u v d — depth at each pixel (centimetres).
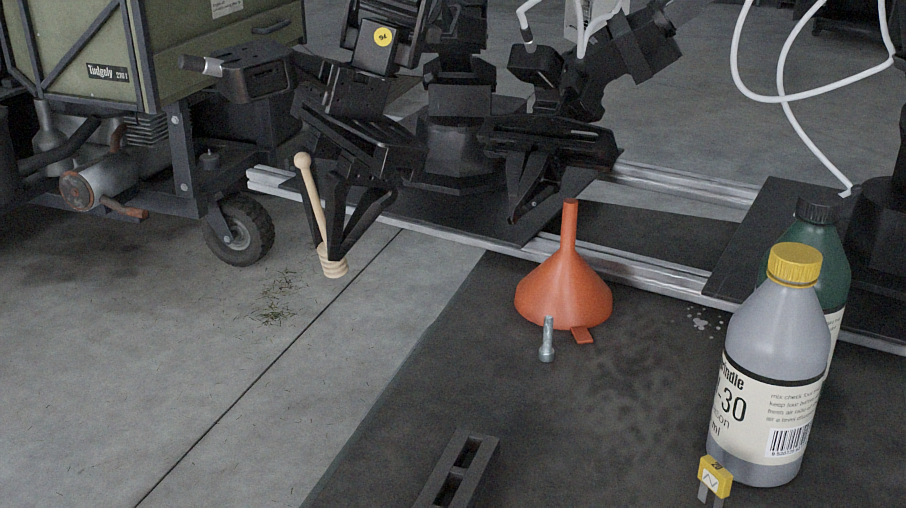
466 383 83.7
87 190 222.5
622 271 100.7
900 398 81.6
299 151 63.9
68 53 210.8
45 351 227.9
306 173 61.0
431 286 259.9
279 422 202.0
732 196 120.3
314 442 195.6
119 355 226.4
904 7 86.1
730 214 306.8
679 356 87.9
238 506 177.4
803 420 67.5
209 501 178.7
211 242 268.0
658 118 402.4
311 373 219.6
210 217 261.3
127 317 243.4
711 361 87.1
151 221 300.3
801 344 64.1
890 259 93.7
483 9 87.4
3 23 236.1
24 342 231.7
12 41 236.5
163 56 208.3
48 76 216.5
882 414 79.4
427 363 86.7
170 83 212.5
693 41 537.9
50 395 210.8
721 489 65.9
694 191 122.7
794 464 70.0
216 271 267.9
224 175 257.5
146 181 264.4
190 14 218.7
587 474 72.2
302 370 220.8
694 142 373.4
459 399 81.4
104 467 187.7
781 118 403.3
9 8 226.7
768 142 373.9
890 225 92.5
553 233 113.4
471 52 89.1
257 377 218.0
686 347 89.4
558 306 92.1
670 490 70.5
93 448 193.3
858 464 73.3
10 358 224.9
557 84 84.7
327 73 58.0
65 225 297.3
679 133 383.8
